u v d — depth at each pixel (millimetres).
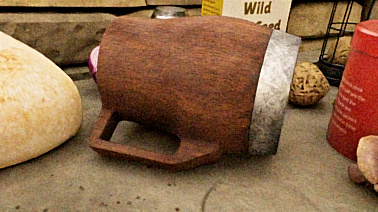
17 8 477
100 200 263
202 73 255
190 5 583
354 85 315
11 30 451
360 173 291
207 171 303
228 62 252
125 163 308
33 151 294
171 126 295
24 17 456
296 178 301
